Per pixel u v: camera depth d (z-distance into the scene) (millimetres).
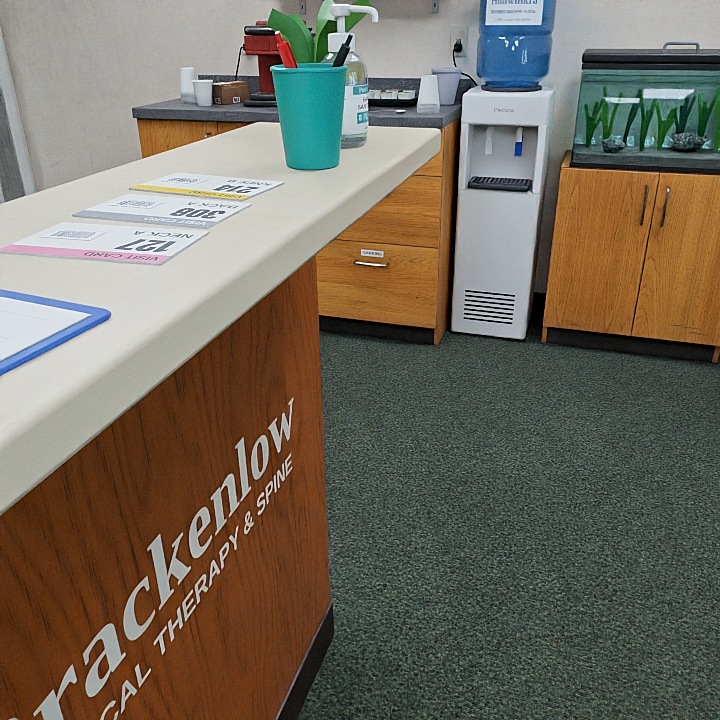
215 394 866
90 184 685
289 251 526
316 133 713
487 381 2560
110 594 706
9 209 599
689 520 1852
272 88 2808
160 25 3106
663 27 2521
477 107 2511
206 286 425
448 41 2765
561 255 2610
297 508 1208
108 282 432
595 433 2237
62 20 3243
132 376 354
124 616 735
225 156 811
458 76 2630
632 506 1907
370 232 2651
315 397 1223
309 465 1239
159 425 753
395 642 1504
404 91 2719
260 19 2958
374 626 1544
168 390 761
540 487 1987
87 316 372
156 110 2687
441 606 1594
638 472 2046
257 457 1015
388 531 1826
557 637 1511
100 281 434
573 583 1653
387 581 1666
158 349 374
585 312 2674
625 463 2088
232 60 3072
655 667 1440
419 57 2824
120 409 348
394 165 777
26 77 3434
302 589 1291
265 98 2684
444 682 1413
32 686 611
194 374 810
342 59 696
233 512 961
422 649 1487
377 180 721
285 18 890
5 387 311
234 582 995
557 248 2603
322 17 945
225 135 952
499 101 2479
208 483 879
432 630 1532
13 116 3481
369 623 1552
